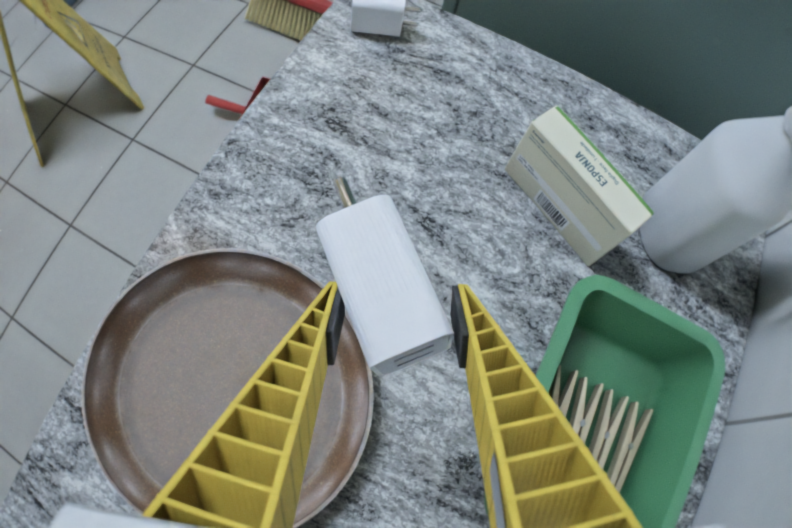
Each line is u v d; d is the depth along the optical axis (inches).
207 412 14.15
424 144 17.75
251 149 17.32
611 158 18.07
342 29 19.36
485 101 18.54
